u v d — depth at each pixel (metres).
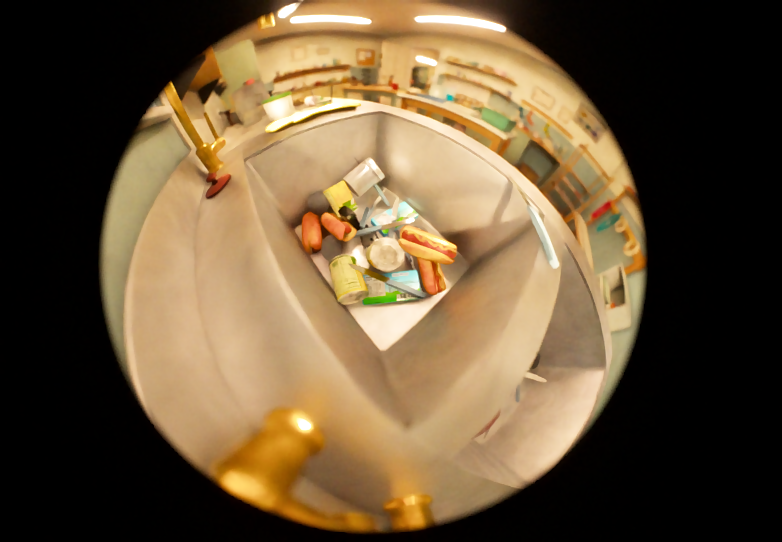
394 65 1.570
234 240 0.126
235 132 0.382
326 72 1.643
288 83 1.480
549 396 0.148
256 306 0.102
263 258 0.119
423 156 0.331
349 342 0.162
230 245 0.124
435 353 0.164
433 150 0.296
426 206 0.449
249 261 0.117
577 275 0.133
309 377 0.084
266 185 0.297
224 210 0.146
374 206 0.507
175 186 0.089
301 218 0.466
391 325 0.368
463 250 0.426
